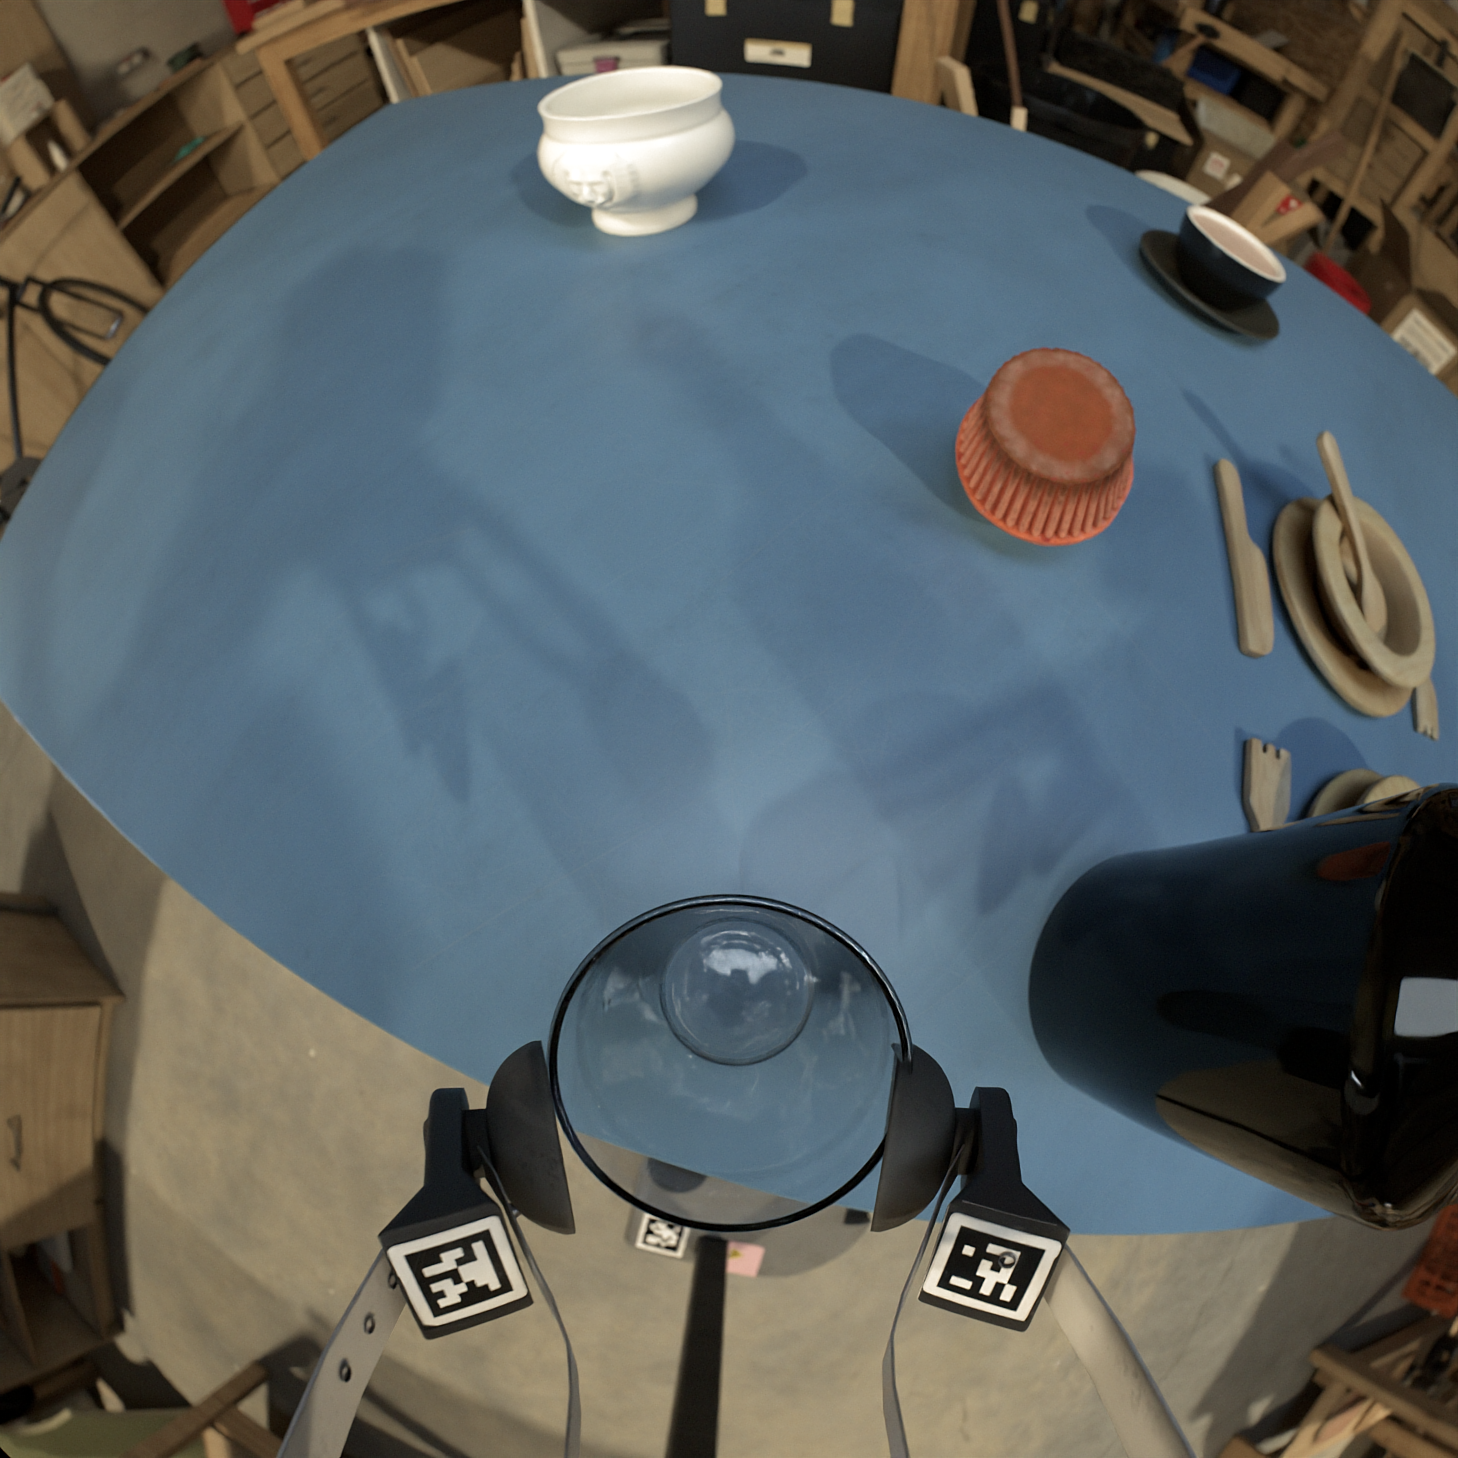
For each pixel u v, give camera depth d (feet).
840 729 0.730
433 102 1.437
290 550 0.814
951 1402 2.016
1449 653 0.770
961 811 0.702
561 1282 2.325
